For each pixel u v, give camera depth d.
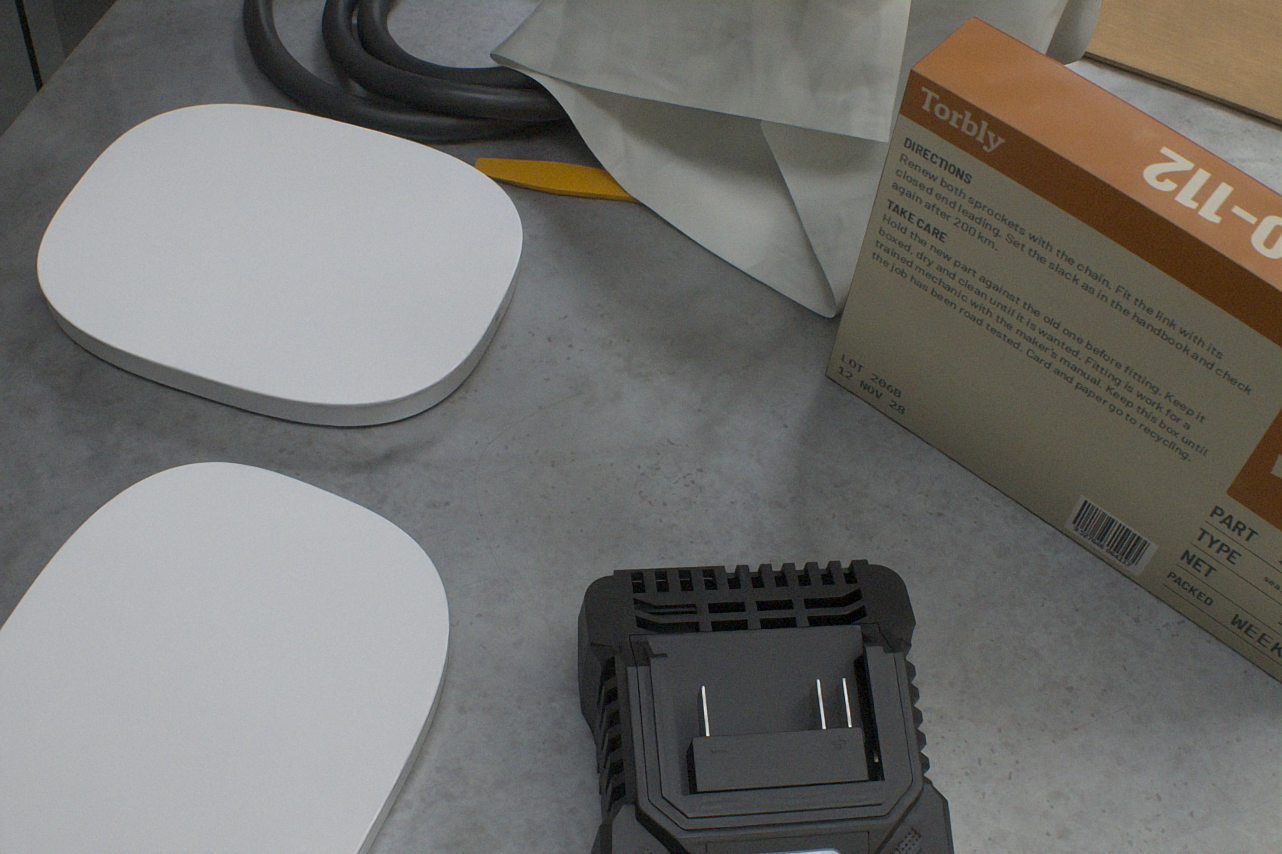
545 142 0.666
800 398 0.594
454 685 0.509
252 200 0.608
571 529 0.550
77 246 0.586
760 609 0.513
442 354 0.569
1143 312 0.472
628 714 0.445
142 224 0.596
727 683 0.462
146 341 0.561
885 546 0.557
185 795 0.459
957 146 0.480
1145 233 0.451
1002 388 0.539
